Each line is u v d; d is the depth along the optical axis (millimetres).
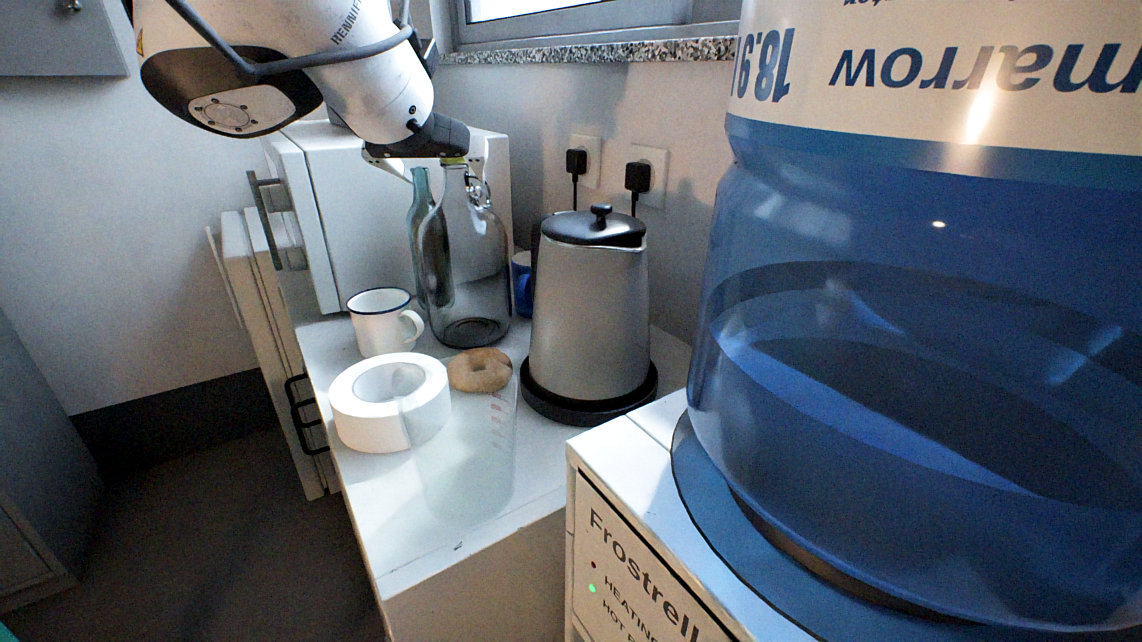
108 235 1355
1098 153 129
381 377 588
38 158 1222
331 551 1366
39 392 1350
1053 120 132
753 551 289
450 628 438
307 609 1219
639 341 549
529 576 474
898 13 149
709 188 628
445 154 506
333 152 693
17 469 1155
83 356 1433
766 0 199
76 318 1389
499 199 866
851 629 249
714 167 613
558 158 906
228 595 1251
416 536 428
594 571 395
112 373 1489
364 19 332
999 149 141
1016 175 141
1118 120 125
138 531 1422
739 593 269
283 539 1400
